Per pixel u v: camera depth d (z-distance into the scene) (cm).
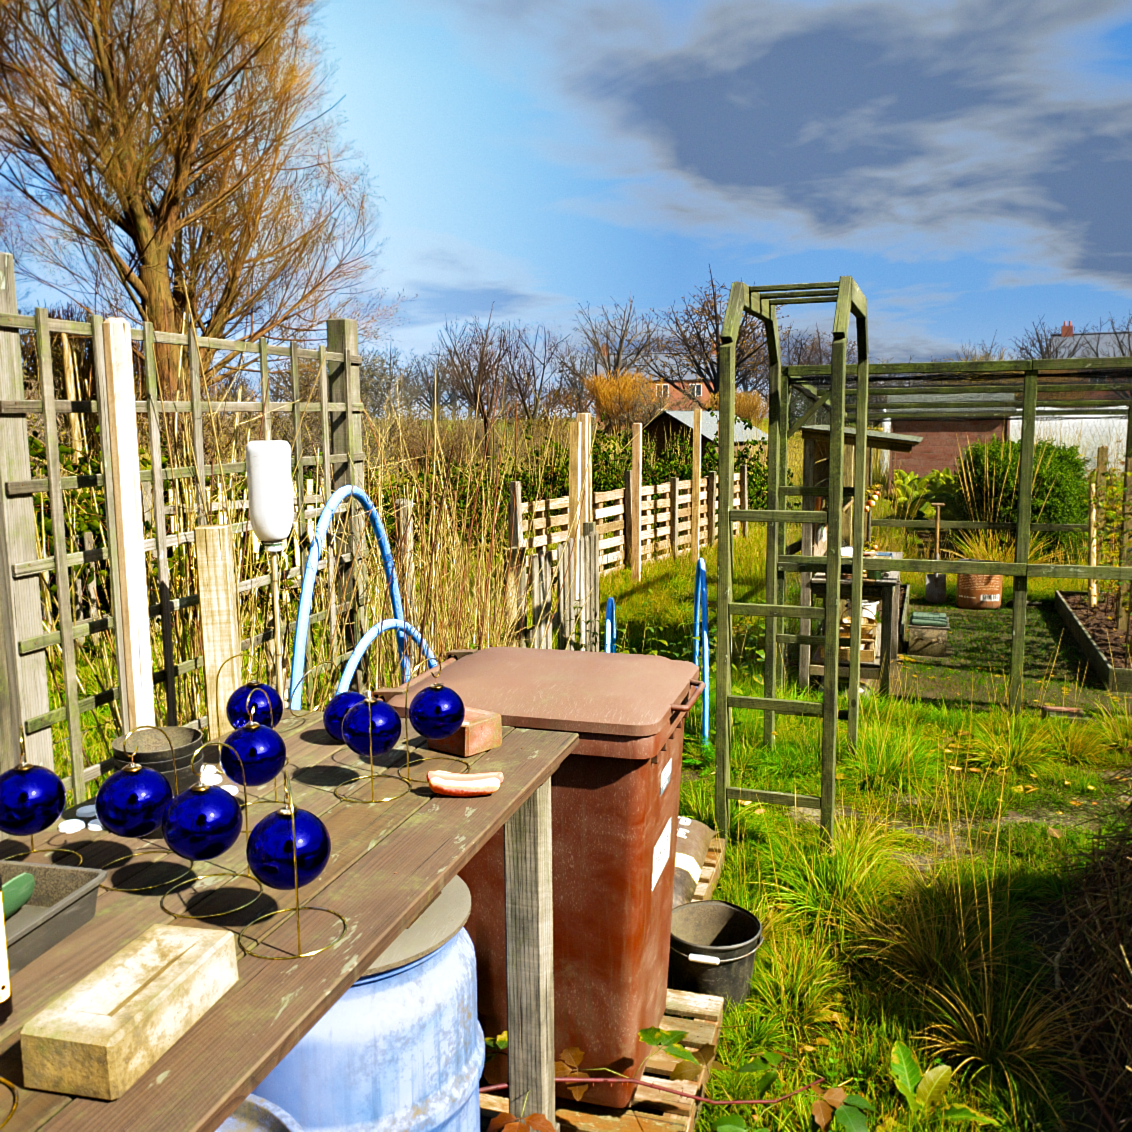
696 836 388.2
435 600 359.2
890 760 511.8
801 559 612.6
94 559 224.1
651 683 246.9
